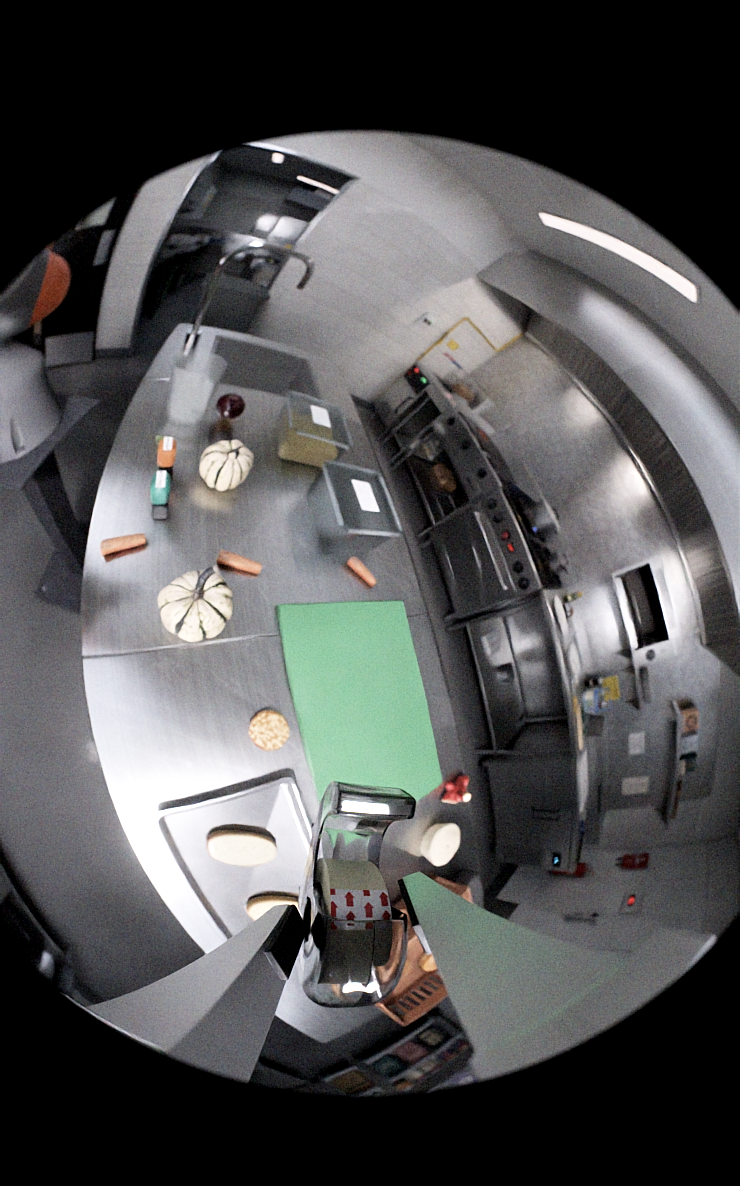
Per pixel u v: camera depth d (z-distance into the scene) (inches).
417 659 24.41
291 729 16.08
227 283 30.26
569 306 23.80
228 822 11.66
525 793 61.69
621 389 37.44
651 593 48.76
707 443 14.37
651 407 22.11
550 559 70.84
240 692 14.97
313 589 20.14
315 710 16.87
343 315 56.87
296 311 51.65
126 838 23.91
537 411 71.54
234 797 11.93
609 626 65.33
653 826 39.10
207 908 7.95
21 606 22.75
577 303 21.60
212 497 17.10
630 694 58.49
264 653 16.60
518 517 62.86
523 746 73.18
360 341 69.53
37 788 16.29
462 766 24.08
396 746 19.63
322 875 2.66
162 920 18.66
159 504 13.38
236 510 18.05
